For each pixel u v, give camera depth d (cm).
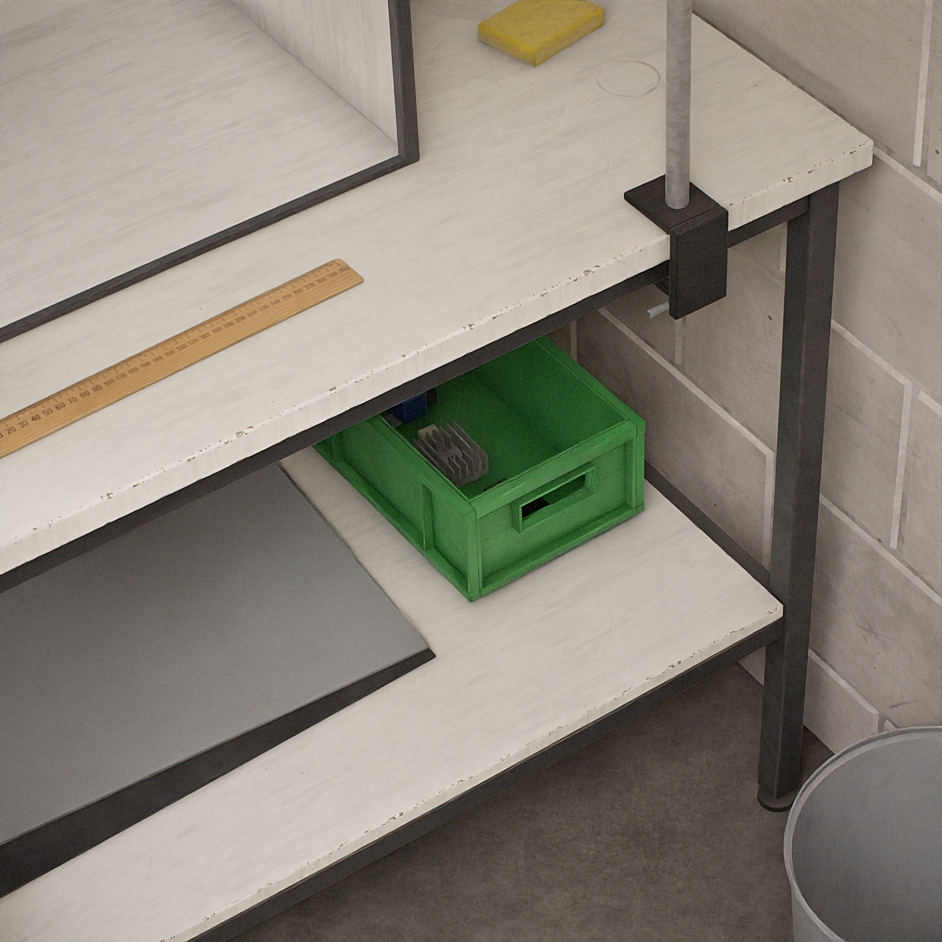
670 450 263.2
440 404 256.8
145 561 241.7
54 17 217.8
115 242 194.3
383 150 201.6
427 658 232.0
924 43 199.4
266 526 244.6
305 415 181.6
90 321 188.5
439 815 222.7
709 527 245.8
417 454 234.6
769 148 201.1
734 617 234.9
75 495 175.0
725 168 199.4
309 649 232.8
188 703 228.5
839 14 207.0
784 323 215.8
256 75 209.9
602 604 236.7
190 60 212.0
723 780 258.7
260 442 180.5
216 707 228.0
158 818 219.9
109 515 175.9
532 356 247.1
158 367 183.9
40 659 232.9
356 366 183.7
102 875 215.5
